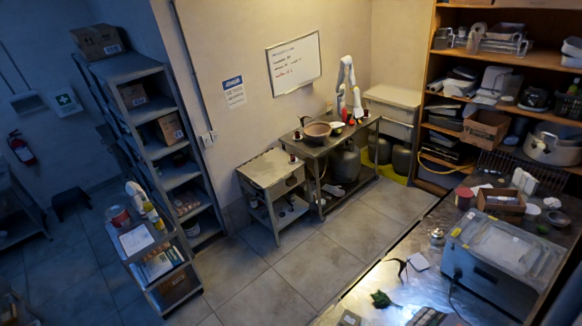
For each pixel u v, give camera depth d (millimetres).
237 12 2593
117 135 3952
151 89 3024
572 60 2168
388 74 3883
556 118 2398
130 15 2605
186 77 2518
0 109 3576
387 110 3705
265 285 2949
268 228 3541
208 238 3364
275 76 3084
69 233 3900
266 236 3447
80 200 4134
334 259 3090
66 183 4308
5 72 3487
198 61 2533
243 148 3173
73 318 2921
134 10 2471
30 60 3587
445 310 1865
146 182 3436
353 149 3604
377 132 3537
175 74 2452
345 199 3771
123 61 2674
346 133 3205
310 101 3553
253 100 3032
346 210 3618
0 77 3476
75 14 3696
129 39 2960
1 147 3708
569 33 2443
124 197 4370
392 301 1940
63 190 4316
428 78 3051
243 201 3440
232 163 3153
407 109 3469
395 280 2063
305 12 3044
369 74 4081
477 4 2426
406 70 3671
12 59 3473
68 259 3541
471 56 2628
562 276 2665
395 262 2173
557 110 2388
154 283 2497
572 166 2493
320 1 3114
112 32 2794
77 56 3091
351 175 3659
